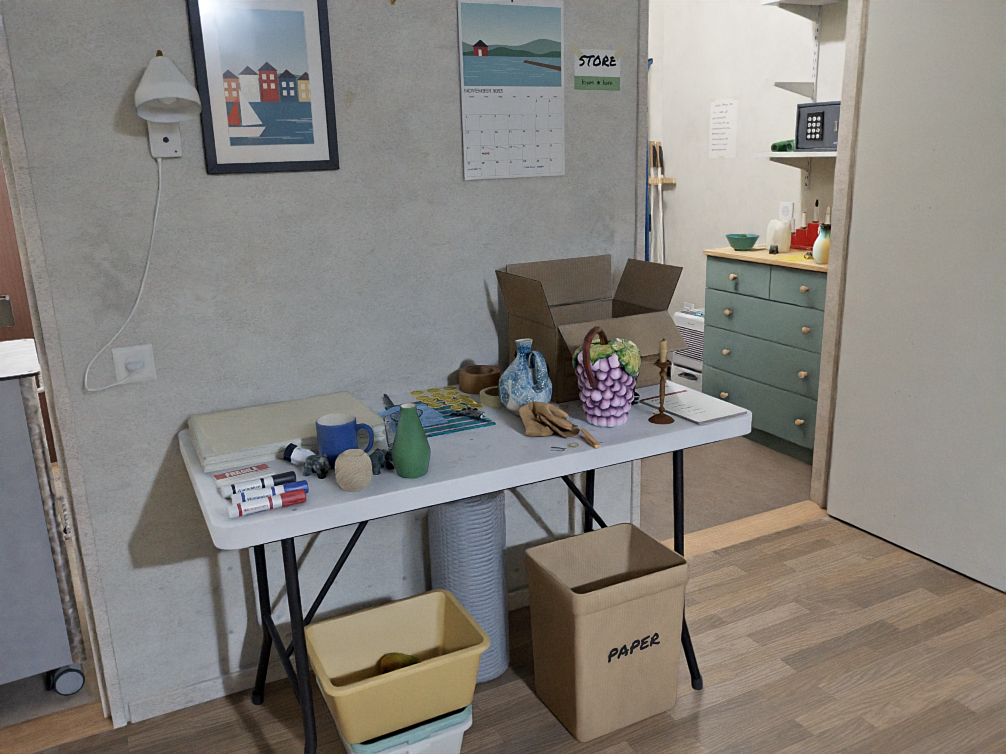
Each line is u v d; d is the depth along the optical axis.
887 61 2.564
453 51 2.035
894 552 2.771
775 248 3.655
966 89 2.362
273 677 2.188
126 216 1.795
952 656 2.209
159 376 1.900
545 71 2.148
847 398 2.891
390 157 2.025
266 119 1.862
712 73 4.311
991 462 2.465
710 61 4.311
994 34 2.271
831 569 2.675
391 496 1.533
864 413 2.838
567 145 2.235
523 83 2.128
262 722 2.035
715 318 3.911
